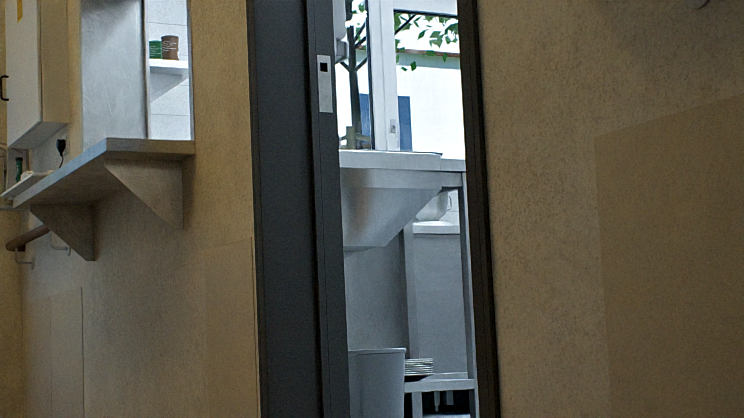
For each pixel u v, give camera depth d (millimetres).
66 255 4995
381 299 4436
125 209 4278
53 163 5208
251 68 3243
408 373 4024
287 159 3224
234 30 3388
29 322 5559
